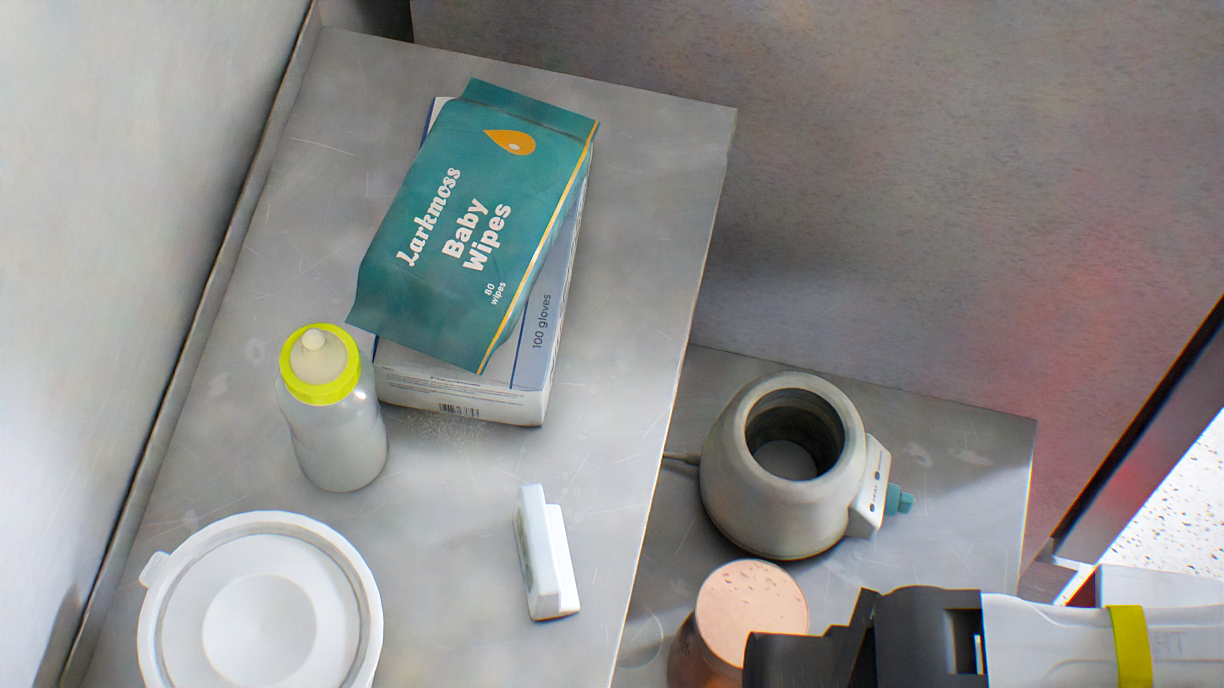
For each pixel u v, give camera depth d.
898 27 1.280
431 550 1.133
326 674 1.013
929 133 1.382
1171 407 1.662
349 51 1.321
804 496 1.449
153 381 1.131
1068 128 1.331
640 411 1.175
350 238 1.244
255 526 1.058
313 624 1.028
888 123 1.385
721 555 1.554
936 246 1.521
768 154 1.466
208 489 1.157
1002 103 1.325
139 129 1.013
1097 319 1.556
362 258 1.236
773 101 1.399
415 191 1.143
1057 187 1.400
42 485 0.979
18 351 0.908
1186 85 1.253
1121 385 1.646
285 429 1.176
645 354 1.194
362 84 1.306
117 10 0.944
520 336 1.139
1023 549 2.031
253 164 1.236
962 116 1.352
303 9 1.293
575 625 1.107
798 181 1.489
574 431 1.169
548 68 1.440
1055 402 1.707
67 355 0.976
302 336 1.022
